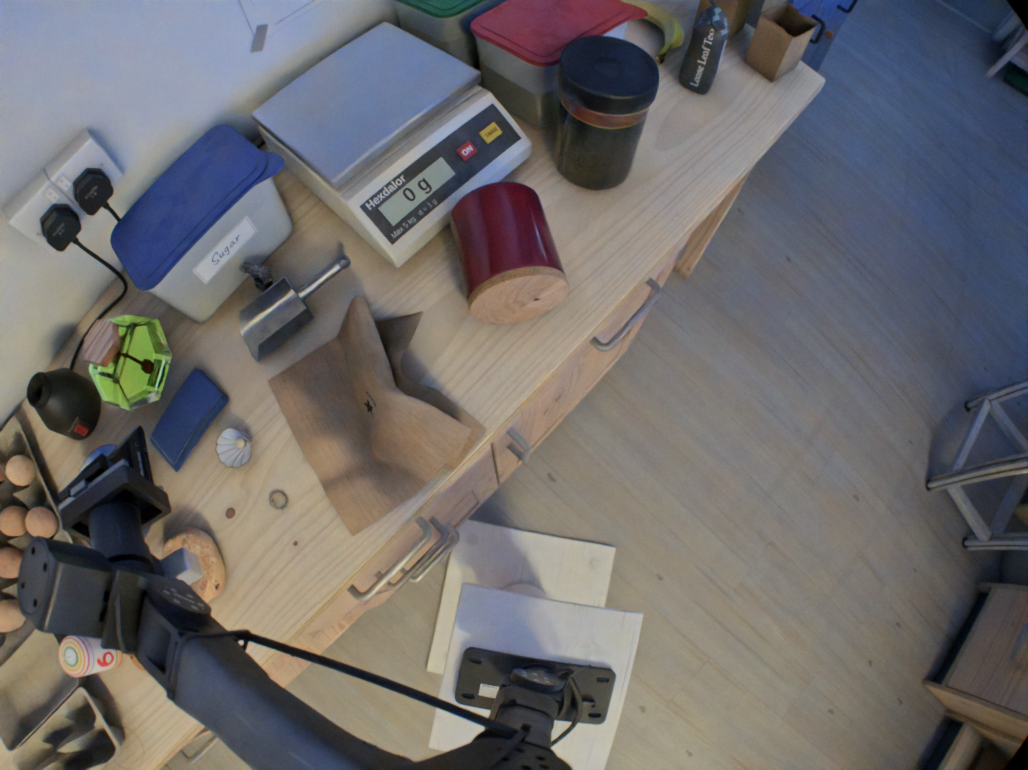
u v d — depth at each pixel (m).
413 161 0.619
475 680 0.598
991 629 1.145
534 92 0.652
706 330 1.597
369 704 1.311
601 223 0.677
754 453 1.491
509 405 0.613
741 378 1.554
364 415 0.606
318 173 0.583
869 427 1.502
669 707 1.295
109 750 0.471
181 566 0.409
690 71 0.708
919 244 1.702
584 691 0.591
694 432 1.512
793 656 1.315
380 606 1.391
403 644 1.362
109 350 0.505
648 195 0.689
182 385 0.607
